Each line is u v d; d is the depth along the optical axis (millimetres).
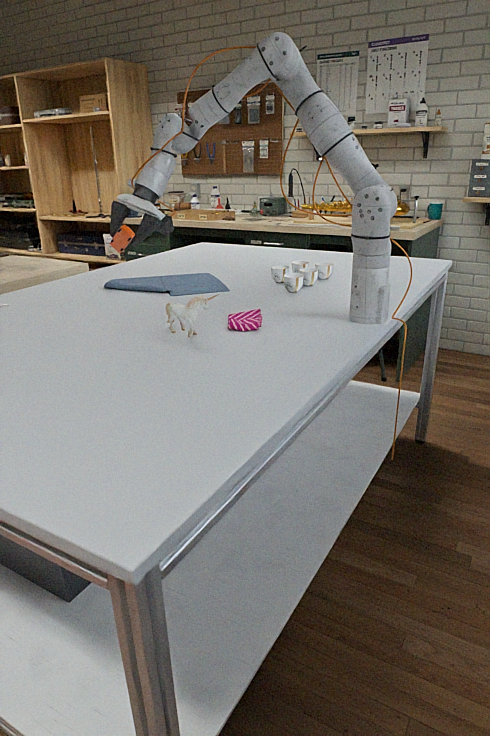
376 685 1271
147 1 3698
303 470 1754
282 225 2982
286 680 1291
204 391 943
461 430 2442
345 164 1220
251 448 756
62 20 4144
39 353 1151
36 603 1244
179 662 1090
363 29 3041
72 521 610
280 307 1454
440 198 3150
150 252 3611
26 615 1211
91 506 636
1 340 1243
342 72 3183
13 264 2042
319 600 1526
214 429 811
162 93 3900
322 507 1566
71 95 4333
